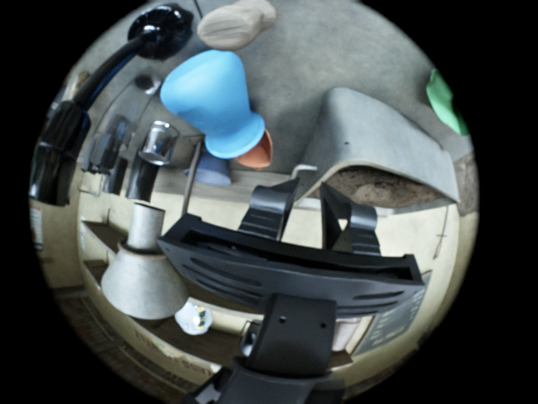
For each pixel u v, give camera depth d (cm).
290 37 8.5
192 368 42.7
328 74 12.9
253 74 15.9
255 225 6.8
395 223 49.5
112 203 73.9
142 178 38.8
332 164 14.7
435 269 31.9
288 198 7.9
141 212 18.4
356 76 11.0
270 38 9.1
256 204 7.7
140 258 16.4
